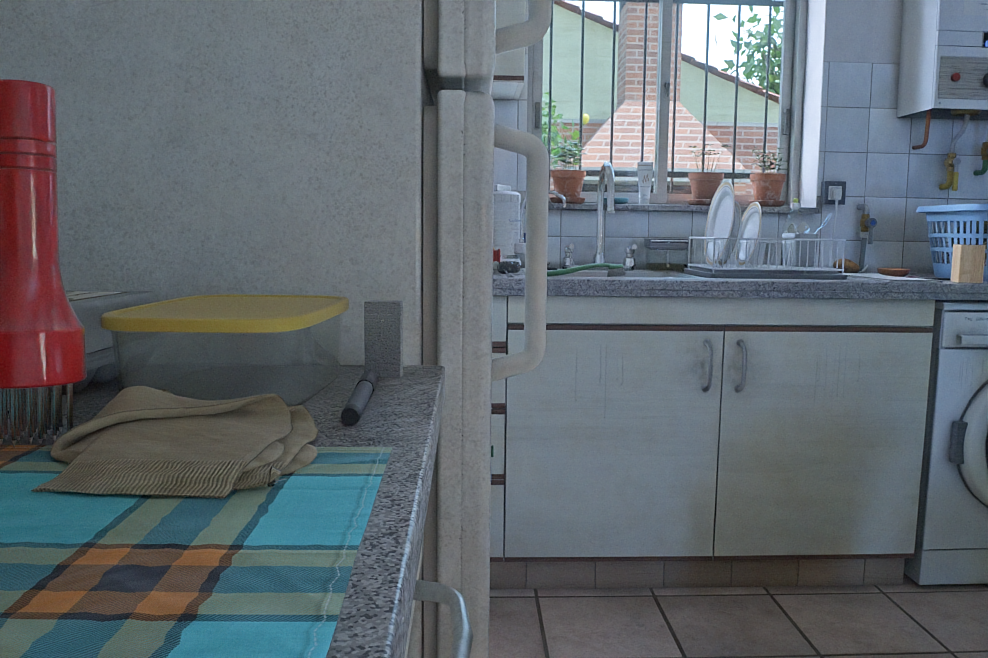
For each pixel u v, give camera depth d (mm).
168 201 756
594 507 2220
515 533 2222
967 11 2431
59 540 309
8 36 732
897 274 2486
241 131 750
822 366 2192
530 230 802
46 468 401
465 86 804
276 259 766
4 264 431
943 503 2263
